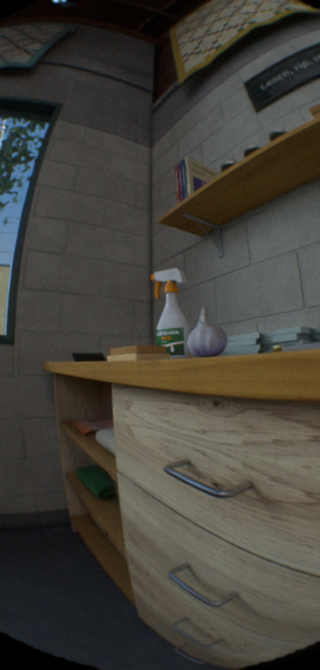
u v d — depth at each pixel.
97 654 0.186
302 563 0.150
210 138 1.169
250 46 0.846
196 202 0.925
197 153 1.258
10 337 1.077
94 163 1.428
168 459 0.338
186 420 0.313
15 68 1.045
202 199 0.904
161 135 1.605
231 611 0.191
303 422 0.189
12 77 1.046
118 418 0.475
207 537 0.259
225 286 1.077
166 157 1.524
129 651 0.240
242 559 0.209
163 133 1.584
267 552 0.186
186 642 0.232
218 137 1.119
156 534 0.352
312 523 0.159
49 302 1.208
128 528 0.437
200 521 0.273
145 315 1.515
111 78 1.581
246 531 0.215
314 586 0.126
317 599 0.113
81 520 0.974
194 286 1.246
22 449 1.024
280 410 0.209
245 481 0.225
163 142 1.574
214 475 0.265
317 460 0.172
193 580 0.265
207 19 0.983
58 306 1.233
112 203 1.475
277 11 0.450
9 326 1.080
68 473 1.036
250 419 0.235
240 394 0.211
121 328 1.419
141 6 1.240
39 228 1.206
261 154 0.639
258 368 0.199
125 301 1.453
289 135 0.543
